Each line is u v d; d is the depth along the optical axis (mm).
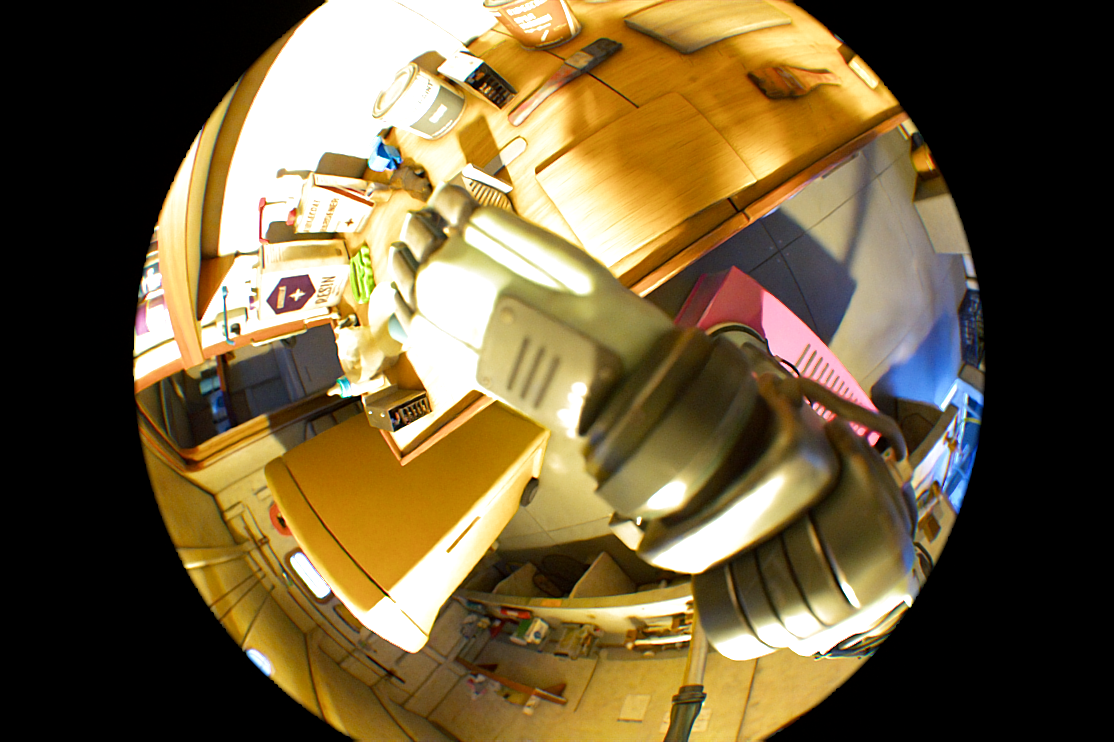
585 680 881
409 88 192
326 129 234
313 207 289
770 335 483
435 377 441
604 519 1546
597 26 177
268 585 527
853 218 601
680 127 205
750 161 195
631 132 228
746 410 55
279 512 964
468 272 74
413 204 374
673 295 1102
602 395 74
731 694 330
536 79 246
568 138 265
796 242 805
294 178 266
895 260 502
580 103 243
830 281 769
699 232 247
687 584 821
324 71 111
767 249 878
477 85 215
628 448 61
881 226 503
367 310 485
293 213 269
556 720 557
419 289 82
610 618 983
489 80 216
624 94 220
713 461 53
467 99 287
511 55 238
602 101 233
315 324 766
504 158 296
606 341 72
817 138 136
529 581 1807
